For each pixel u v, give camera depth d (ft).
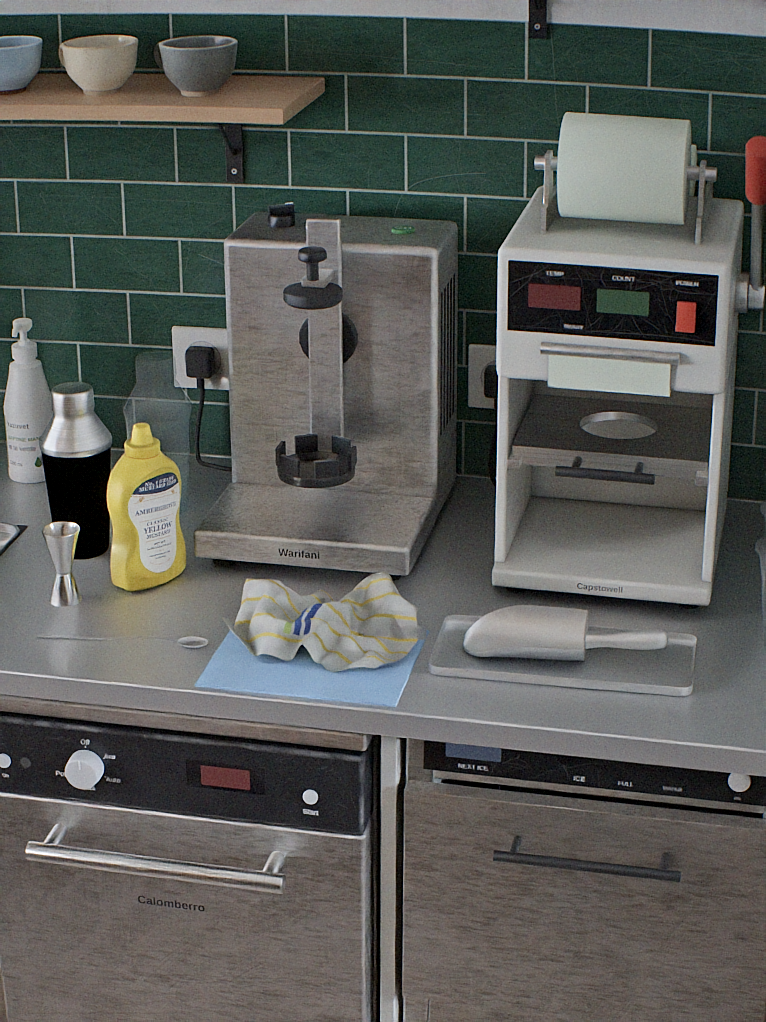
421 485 8.074
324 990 7.630
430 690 6.991
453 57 7.869
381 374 7.896
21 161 8.565
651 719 6.768
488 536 8.134
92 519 7.954
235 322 7.955
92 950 7.839
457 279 8.066
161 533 7.709
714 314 6.891
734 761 6.605
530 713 6.828
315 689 7.004
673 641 7.251
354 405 7.988
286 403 8.061
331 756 7.126
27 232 8.717
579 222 7.299
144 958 7.788
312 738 7.132
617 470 7.391
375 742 7.273
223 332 8.664
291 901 7.477
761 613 7.461
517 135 7.954
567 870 7.181
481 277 8.281
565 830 7.107
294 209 7.921
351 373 7.928
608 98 7.781
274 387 8.042
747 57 7.549
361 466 8.104
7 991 8.058
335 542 7.716
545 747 6.771
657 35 7.606
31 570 7.962
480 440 8.624
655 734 6.678
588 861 6.994
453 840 7.249
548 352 7.100
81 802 7.529
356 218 8.022
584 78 7.769
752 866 6.973
